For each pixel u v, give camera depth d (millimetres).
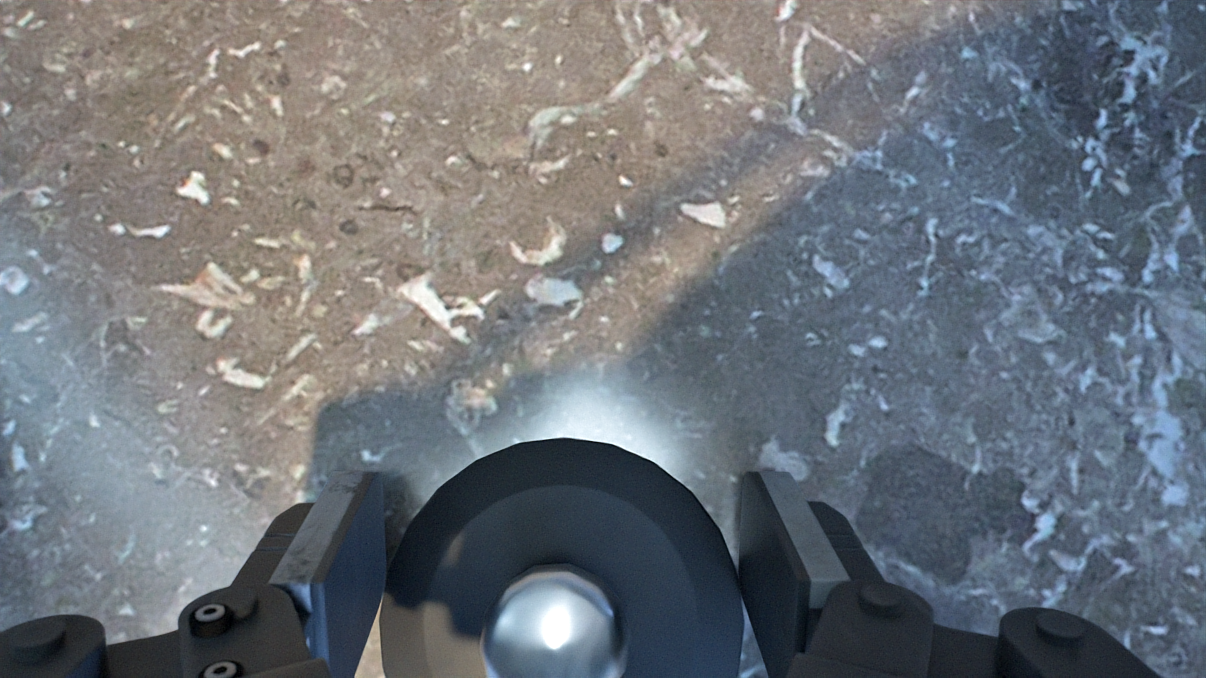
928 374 167
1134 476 164
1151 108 174
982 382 166
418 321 167
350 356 166
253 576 125
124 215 170
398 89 174
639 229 170
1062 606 161
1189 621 161
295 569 119
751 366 167
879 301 168
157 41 175
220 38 175
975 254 170
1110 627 161
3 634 103
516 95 174
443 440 164
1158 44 176
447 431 165
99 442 164
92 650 100
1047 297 169
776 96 174
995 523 163
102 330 167
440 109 173
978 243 170
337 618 123
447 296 168
